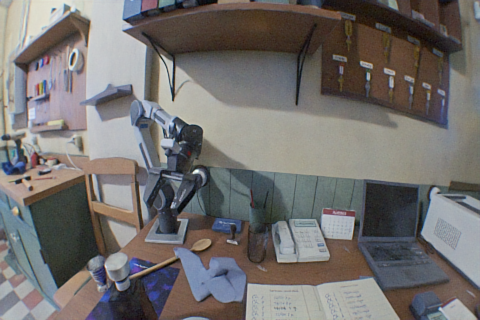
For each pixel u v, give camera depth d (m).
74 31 0.628
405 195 0.526
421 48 0.478
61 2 0.621
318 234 0.573
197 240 0.591
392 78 0.518
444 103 0.503
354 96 0.573
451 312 0.207
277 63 0.611
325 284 0.398
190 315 0.325
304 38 0.462
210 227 0.676
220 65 0.636
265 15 0.371
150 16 0.374
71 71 0.696
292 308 0.343
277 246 0.529
